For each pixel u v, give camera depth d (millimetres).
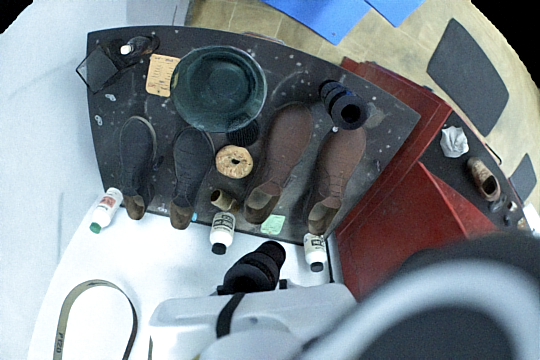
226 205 563
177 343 159
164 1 468
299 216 642
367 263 597
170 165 521
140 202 588
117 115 402
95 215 515
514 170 985
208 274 622
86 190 581
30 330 339
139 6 369
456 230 318
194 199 521
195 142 426
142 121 405
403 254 463
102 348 414
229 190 580
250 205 571
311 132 415
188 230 693
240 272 249
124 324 469
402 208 492
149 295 535
